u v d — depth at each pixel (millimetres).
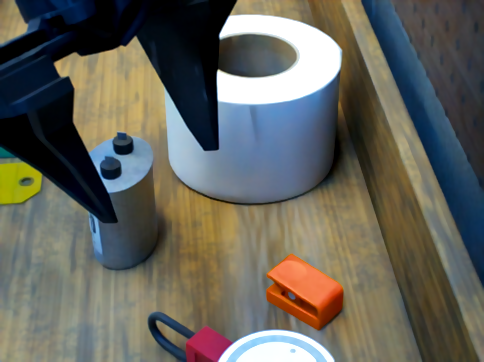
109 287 680
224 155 731
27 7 388
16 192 772
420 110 740
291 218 746
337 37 882
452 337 543
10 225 738
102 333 642
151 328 623
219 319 653
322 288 643
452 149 657
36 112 354
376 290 677
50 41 380
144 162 672
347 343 634
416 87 748
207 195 767
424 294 603
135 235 681
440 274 562
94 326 647
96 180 399
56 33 409
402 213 653
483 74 506
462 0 536
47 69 364
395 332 643
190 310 660
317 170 769
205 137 461
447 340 554
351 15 828
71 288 679
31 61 360
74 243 720
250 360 472
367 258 706
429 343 597
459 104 553
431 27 605
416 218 613
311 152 748
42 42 390
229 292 675
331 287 645
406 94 783
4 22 1030
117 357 624
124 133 674
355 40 793
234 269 696
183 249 715
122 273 692
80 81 924
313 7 1028
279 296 656
